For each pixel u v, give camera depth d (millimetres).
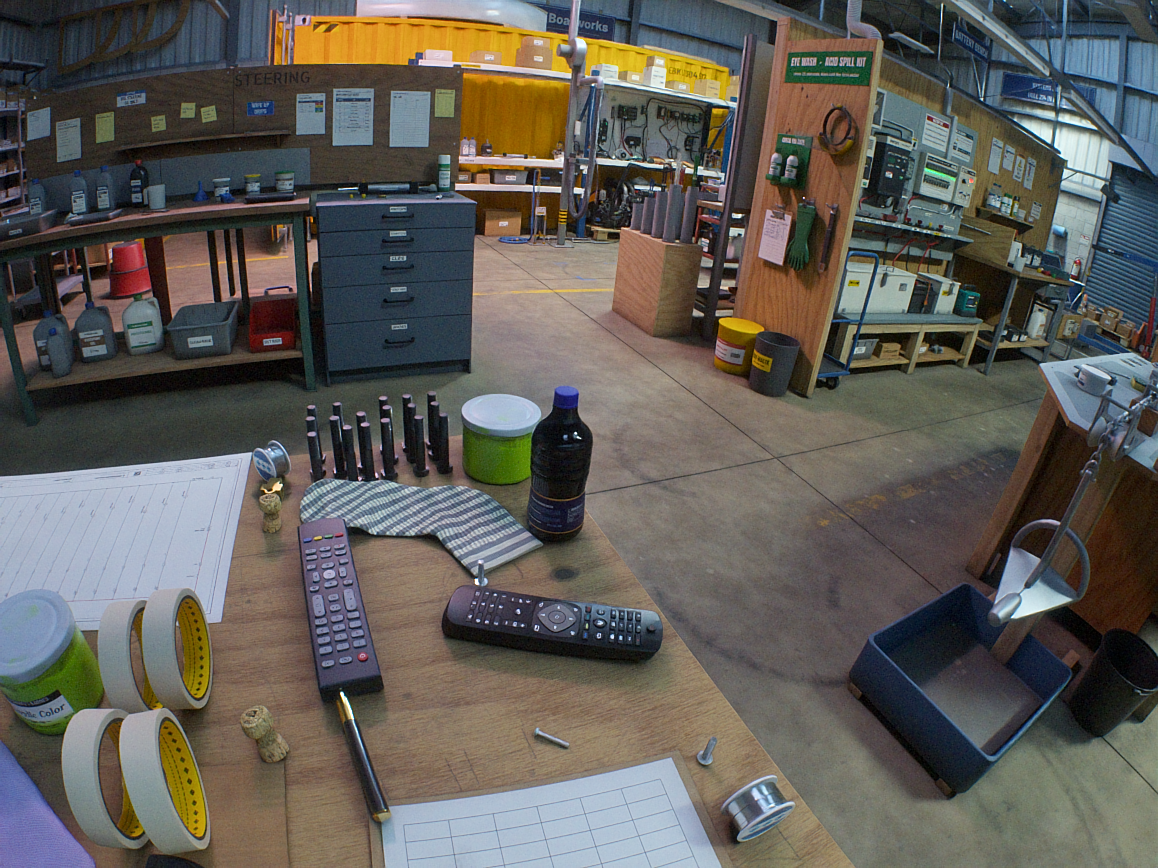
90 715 248
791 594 1685
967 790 1001
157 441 2085
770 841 321
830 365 3237
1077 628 1511
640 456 2370
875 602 1660
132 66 6212
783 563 1818
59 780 262
